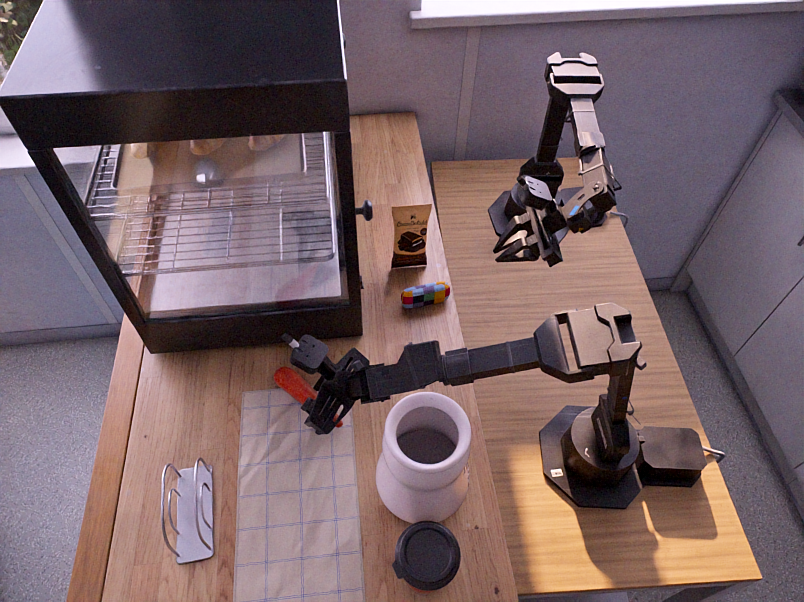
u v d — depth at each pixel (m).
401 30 1.413
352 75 1.492
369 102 1.559
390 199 1.387
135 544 0.917
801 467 1.756
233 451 1.010
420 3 1.366
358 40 1.420
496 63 1.511
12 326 2.123
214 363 1.114
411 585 0.785
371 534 0.931
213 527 0.934
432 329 1.167
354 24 1.388
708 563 1.038
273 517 0.944
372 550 0.917
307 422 0.929
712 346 2.241
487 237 1.499
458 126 1.650
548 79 1.167
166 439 1.021
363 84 1.515
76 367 2.147
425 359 0.857
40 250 1.845
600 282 1.416
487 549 0.920
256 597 0.874
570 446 1.096
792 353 1.754
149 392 1.075
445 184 1.616
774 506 1.879
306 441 1.022
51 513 1.835
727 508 1.096
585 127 1.088
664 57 1.553
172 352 1.127
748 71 1.618
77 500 1.860
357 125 1.553
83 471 1.916
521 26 1.439
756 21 1.501
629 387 0.893
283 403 1.065
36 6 3.573
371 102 1.560
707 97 1.672
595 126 1.090
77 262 1.901
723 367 2.186
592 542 1.056
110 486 0.971
